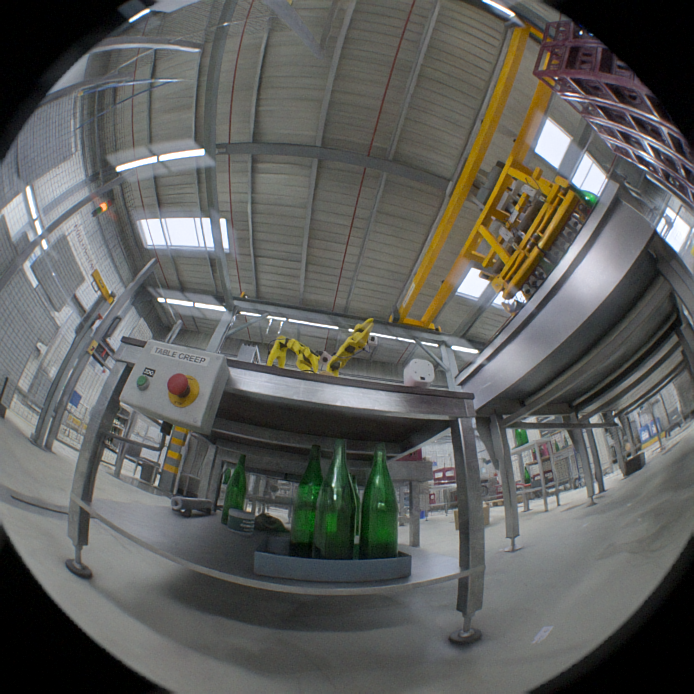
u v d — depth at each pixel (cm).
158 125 249.7
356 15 115.6
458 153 339.5
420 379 67.1
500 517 205.2
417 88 244.6
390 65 209.7
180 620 15.0
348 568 30.5
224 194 422.8
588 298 58.5
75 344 99.6
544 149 280.6
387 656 16.4
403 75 225.9
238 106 268.0
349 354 89.5
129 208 397.6
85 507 18.2
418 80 230.3
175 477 228.0
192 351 39.9
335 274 611.2
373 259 565.1
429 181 364.7
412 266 571.7
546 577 31.1
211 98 132.9
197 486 249.4
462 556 33.0
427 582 27.4
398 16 109.4
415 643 20.2
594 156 221.4
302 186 424.5
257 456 117.1
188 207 438.4
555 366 107.3
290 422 73.6
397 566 31.8
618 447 126.0
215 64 96.5
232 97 235.8
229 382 44.8
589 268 57.1
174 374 33.0
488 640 13.9
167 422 34.8
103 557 19.4
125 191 356.4
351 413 63.4
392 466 128.8
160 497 157.1
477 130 288.9
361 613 37.8
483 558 30.6
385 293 650.6
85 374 386.0
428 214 460.0
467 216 449.1
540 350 83.1
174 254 545.6
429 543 137.4
